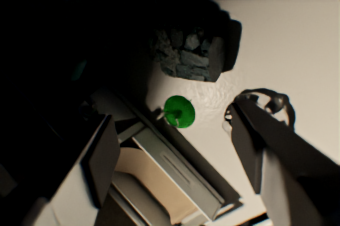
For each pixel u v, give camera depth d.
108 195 0.548
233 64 0.304
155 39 0.284
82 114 0.337
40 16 0.436
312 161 0.055
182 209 0.400
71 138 0.079
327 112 0.272
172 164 0.367
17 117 0.543
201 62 0.276
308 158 0.056
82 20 0.391
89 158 0.069
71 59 0.310
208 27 0.302
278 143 0.063
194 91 0.345
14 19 0.482
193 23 0.284
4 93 0.561
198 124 0.361
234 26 0.287
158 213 0.436
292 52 0.267
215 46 0.275
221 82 0.320
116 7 0.351
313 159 0.055
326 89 0.264
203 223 0.356
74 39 0.415
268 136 0.067
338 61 0.250
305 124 0.288
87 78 0.435
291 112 0.291
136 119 0.397
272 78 0.287
